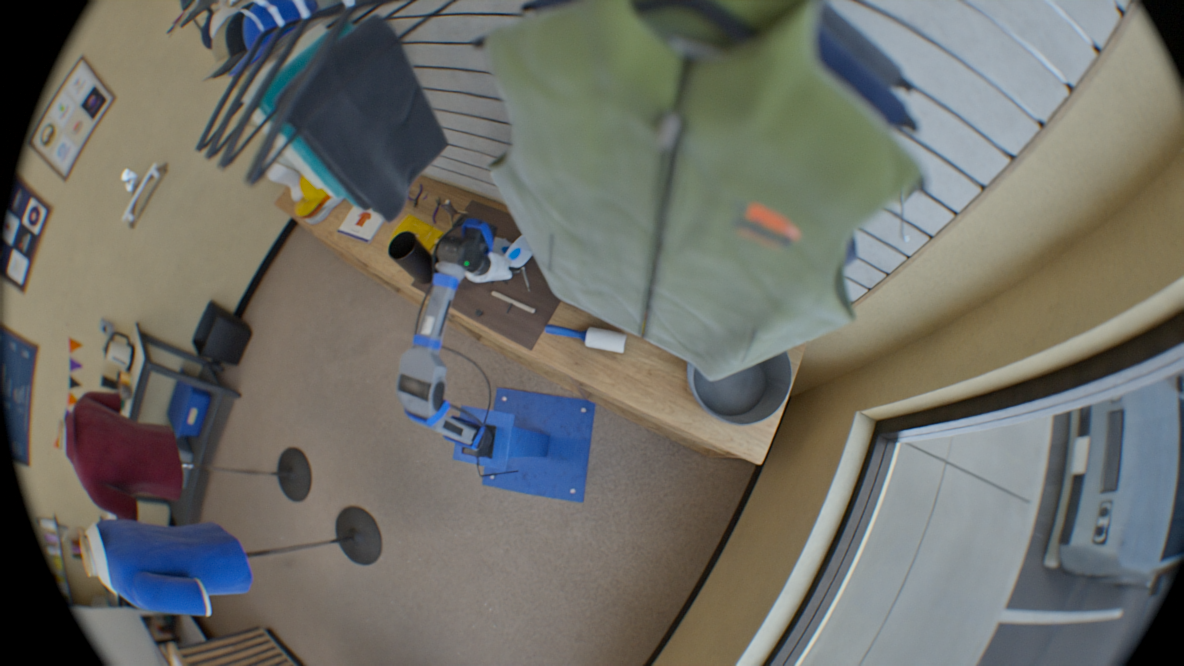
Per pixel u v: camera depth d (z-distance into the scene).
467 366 1.822
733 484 1.594
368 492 1.597
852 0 0.273
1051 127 0.201
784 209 0.302
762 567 0.997
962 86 0.266
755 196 0.307
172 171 1.035
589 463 1.653
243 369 1.840
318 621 1.286
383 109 0.448
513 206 0.574
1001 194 0.354
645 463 1.646
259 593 1.291
